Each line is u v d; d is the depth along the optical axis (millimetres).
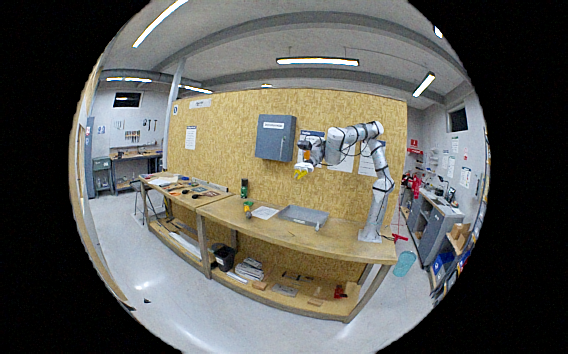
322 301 1177
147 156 3613
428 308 417
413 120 3963
